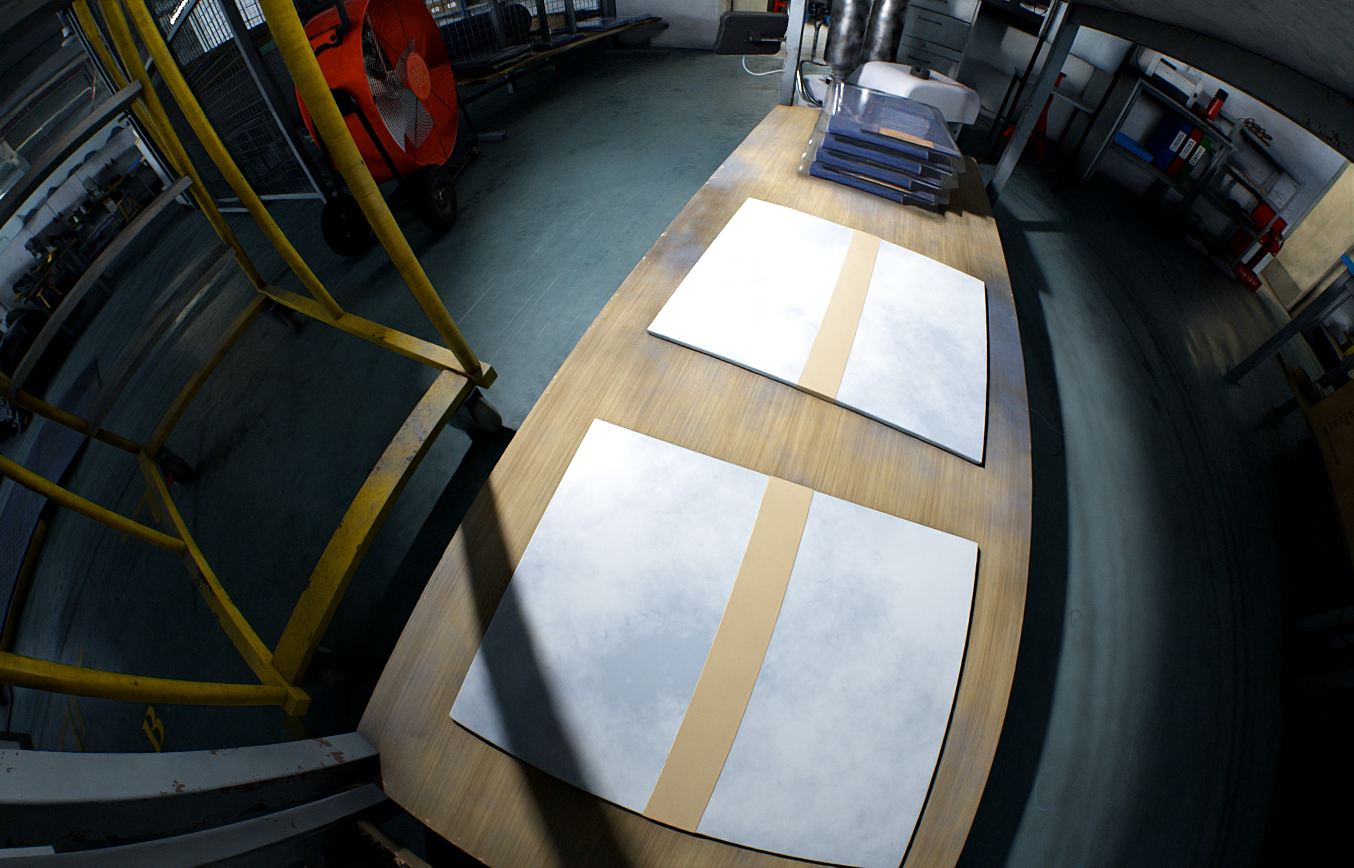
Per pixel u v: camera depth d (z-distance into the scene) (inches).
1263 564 19.11
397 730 11.78
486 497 16.82
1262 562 19.25
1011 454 17.58
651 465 17.17
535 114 61.14
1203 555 21.12
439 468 26.92
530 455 17.80
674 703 12.70
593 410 18.90
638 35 89.60
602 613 14.27
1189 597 19.57
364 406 29.65
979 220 28.40
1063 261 40.98
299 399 30.25
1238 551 20.52
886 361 19.86
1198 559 21.04
